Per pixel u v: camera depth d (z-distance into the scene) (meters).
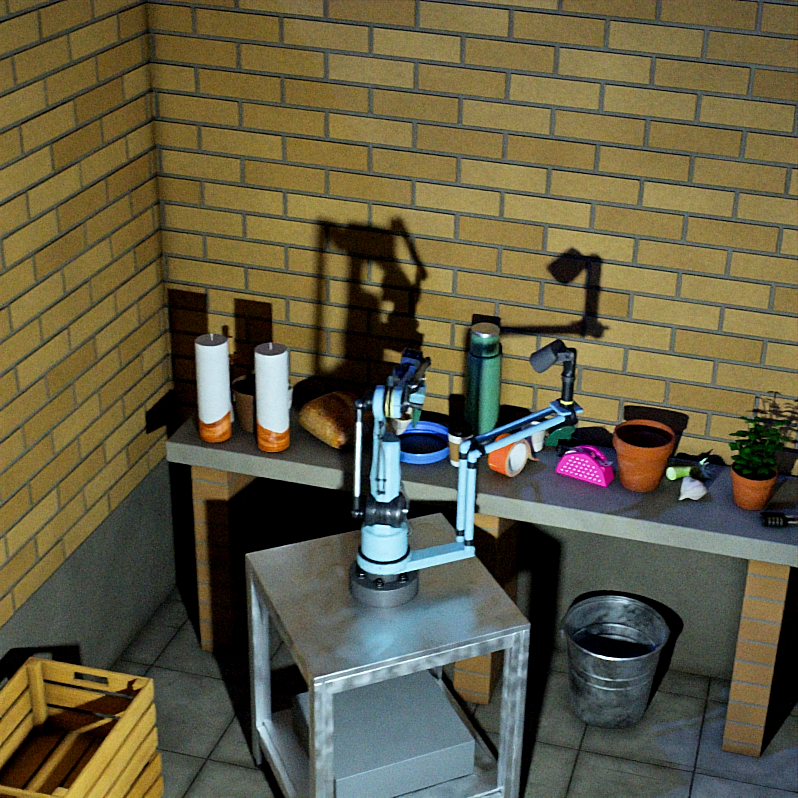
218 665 3.879
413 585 3.137
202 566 3.809
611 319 3.572
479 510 3.489
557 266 3.544
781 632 3.845
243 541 3.854
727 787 3.559
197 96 3.572
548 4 3.275
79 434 3.487
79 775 2.882
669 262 3.474
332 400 3.651
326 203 3.613
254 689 3.405
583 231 3.492
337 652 2.963
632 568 3.866
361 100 3.476
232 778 3.487
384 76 3.437
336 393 3.702
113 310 3.562
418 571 3.170
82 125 3.285
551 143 3.413
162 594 4.111
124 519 3.794
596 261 3.518
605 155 3.396
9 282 3.073
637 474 3.486
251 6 3.437
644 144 3.367
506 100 3.397
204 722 3.667
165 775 3.484
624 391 3.648
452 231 3.567
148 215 3.676
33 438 3.269
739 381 3.565
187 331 3.870
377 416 3.009
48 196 3.177
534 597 3.978
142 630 4.000
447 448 3.600
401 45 3.394
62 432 3.397
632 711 3.719
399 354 3.749
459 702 3.796
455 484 3.503
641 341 3.579
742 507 3.474
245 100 3.547
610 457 3.672
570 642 3.651
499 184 3.487
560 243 3.516
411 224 3.584
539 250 3.540
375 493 3.058
